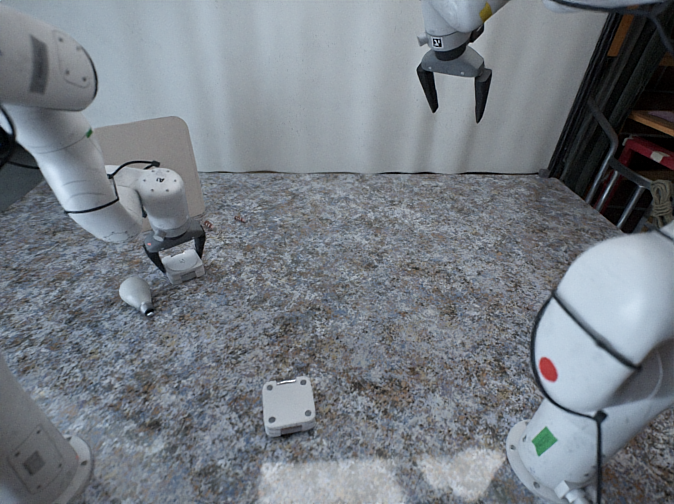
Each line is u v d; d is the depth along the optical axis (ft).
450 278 2.996
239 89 3.997
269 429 1.864
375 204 3.977
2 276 2.860
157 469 1.767
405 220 3.722
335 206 3.916
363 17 3.661
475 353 2.385
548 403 1.619
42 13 3.516
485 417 2.030
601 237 3.567
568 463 1.577
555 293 1.197
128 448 1.842
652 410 1.307
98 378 2.158
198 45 3.743
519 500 1.703
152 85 3.955
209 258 3.120
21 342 2.353
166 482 1.722
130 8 3.531
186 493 1.688
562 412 1.515
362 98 4.108
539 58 3.959
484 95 2.262
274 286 2.856
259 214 3.736
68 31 3.618
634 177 4.504
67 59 1.248
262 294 2.779
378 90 4.046
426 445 1.896
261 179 4.401
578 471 1.580
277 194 4.100
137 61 3.793
